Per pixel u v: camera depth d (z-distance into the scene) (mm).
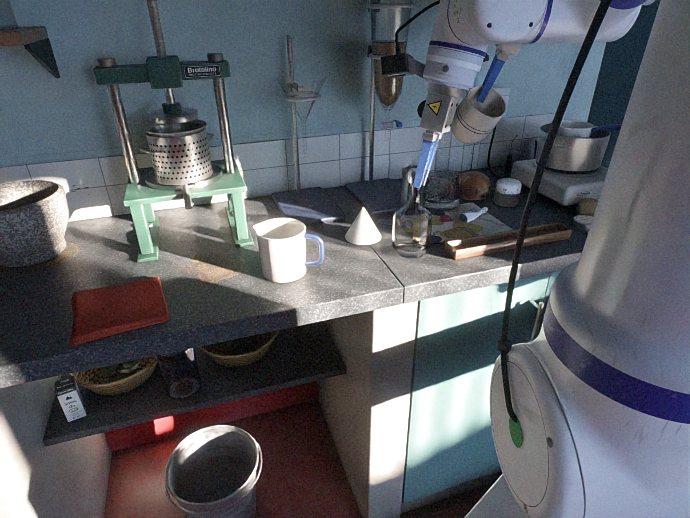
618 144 310
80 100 1034
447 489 1339
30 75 984
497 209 1171
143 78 885
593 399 343
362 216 1009
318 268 927
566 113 1464
